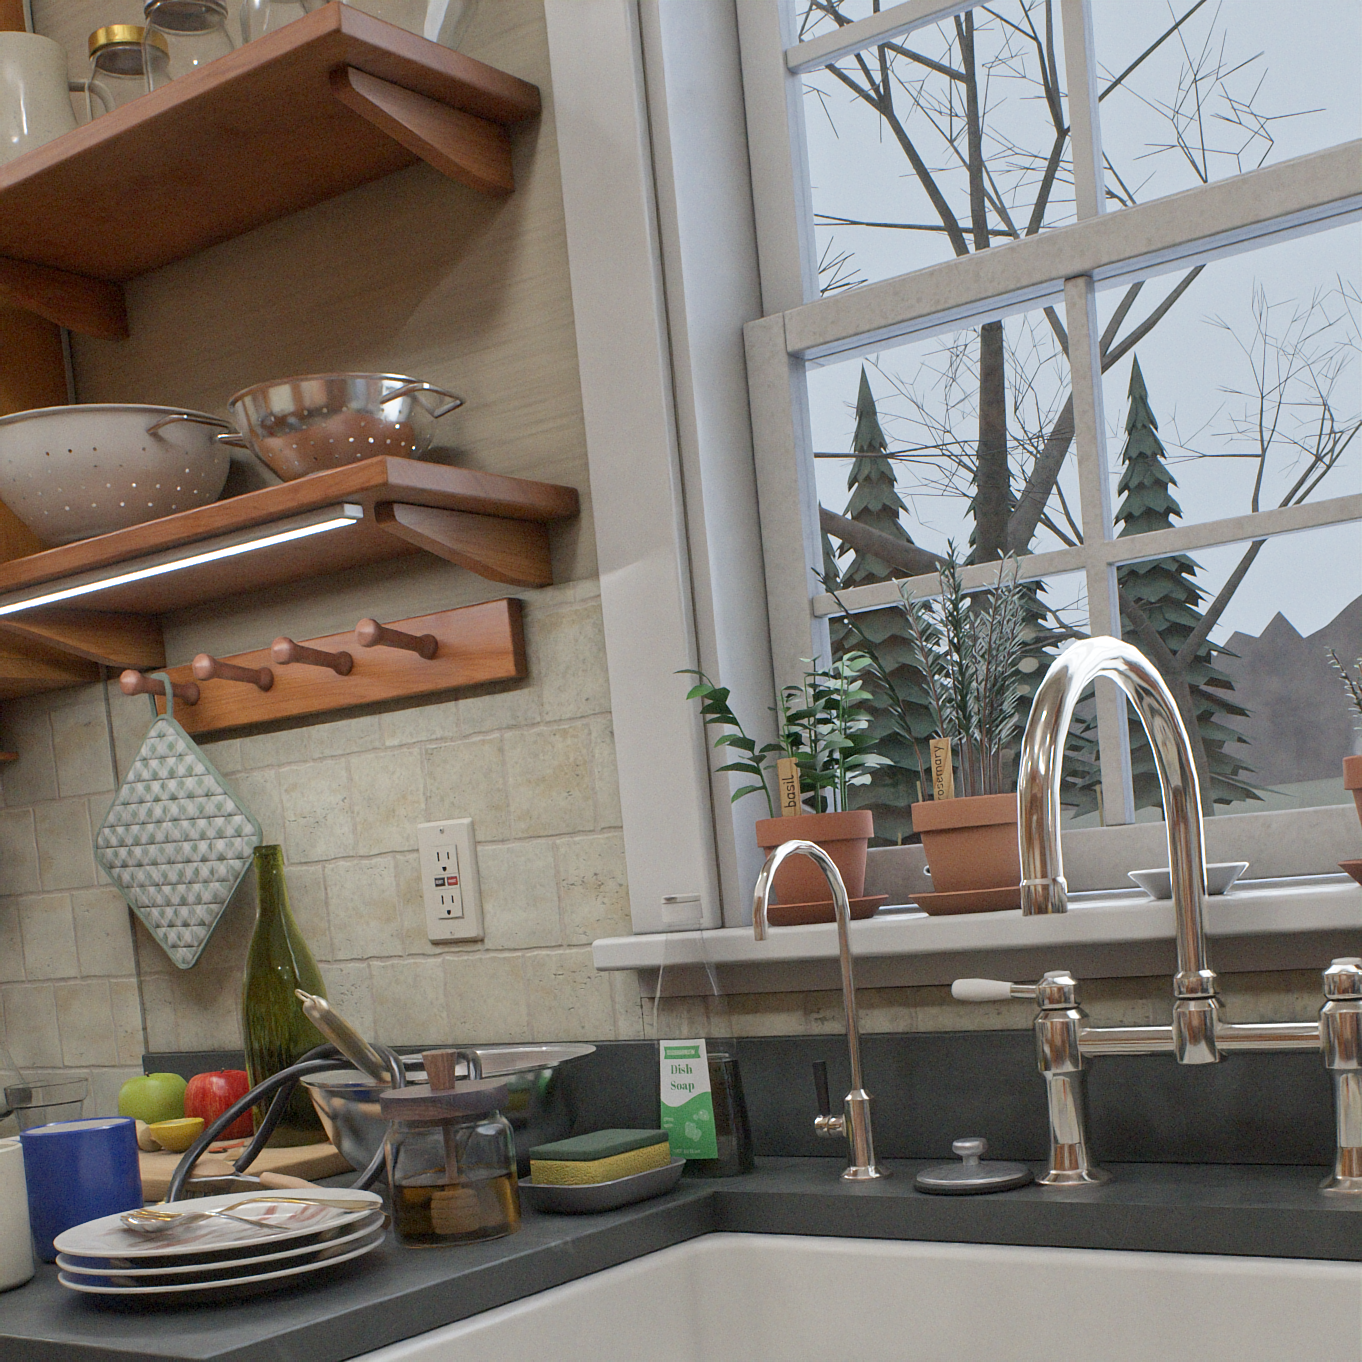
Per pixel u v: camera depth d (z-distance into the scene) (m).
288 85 1.515
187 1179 1.494
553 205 1.622
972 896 1.406
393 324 1.743
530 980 1.726
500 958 1.744
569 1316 1.277
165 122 1.564
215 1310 1.165
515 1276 1.254
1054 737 1.079
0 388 1.937
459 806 1.752
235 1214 1.322
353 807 1.832
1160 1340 1.211
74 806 2.077
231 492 1.894
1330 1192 1.201
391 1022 1.836
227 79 1.502
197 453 1.748
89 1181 1.366
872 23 1.558
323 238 1.782
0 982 2.193
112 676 2.034
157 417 1.709
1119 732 1.469
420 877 1.791
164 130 1.580
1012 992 1.338
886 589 1.572
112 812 1.946
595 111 1.561
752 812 1.611
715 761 1.590
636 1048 1.649
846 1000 1.418
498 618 1.674
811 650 1.614
